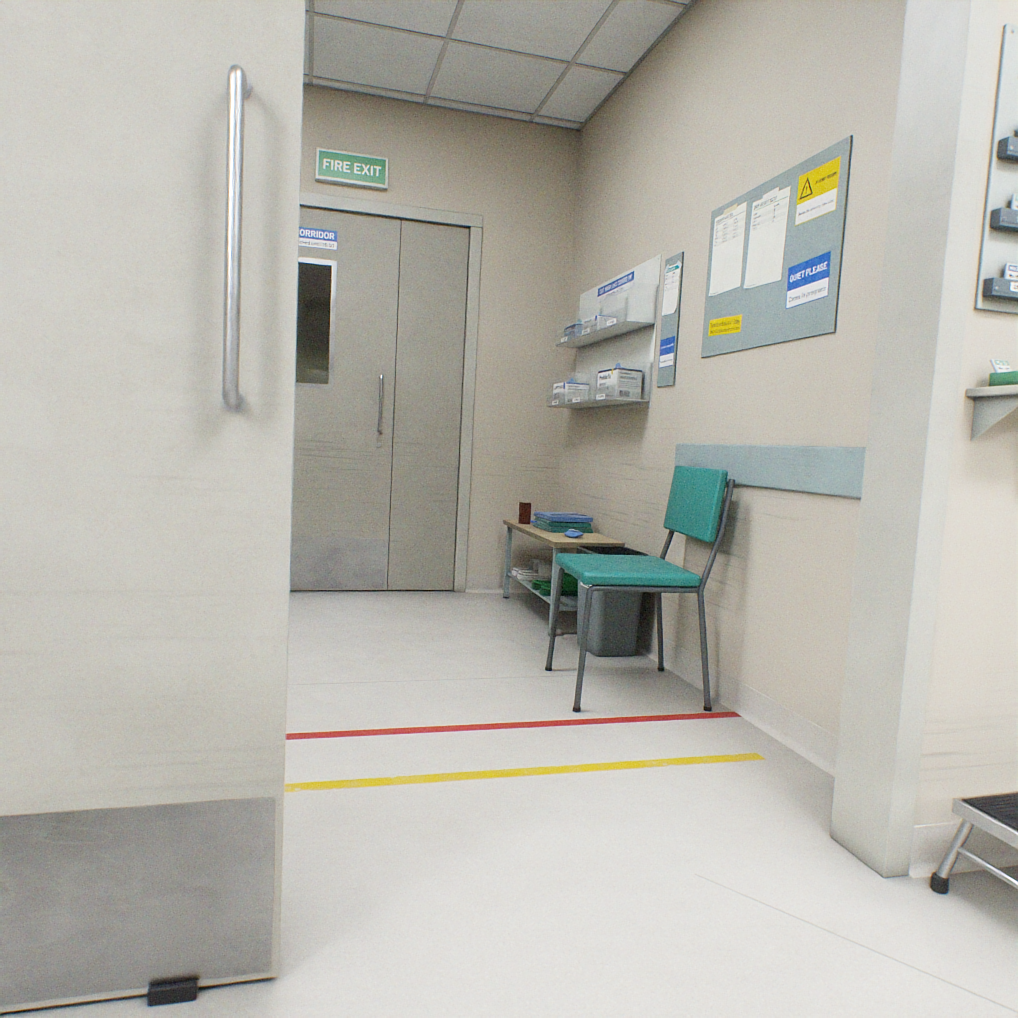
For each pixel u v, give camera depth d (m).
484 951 1.297
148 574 1.088
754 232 2.562
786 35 2.433
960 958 1.344
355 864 1.541
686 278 3.037
